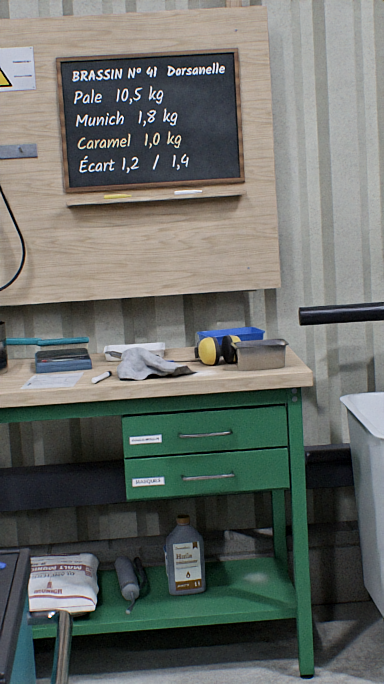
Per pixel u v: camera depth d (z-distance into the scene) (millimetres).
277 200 4130
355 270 4180
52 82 3916
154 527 4303
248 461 3541
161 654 3887
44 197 3965
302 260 4165
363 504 3820
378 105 4142
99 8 4004
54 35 3896
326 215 4169
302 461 3550
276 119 4092
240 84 3954
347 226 4157
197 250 4021
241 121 3960
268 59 3949
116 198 3933
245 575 3959
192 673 3732
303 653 3632
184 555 3794
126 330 4169
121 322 4154
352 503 4295
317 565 4199
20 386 3524
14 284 3998
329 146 4118
